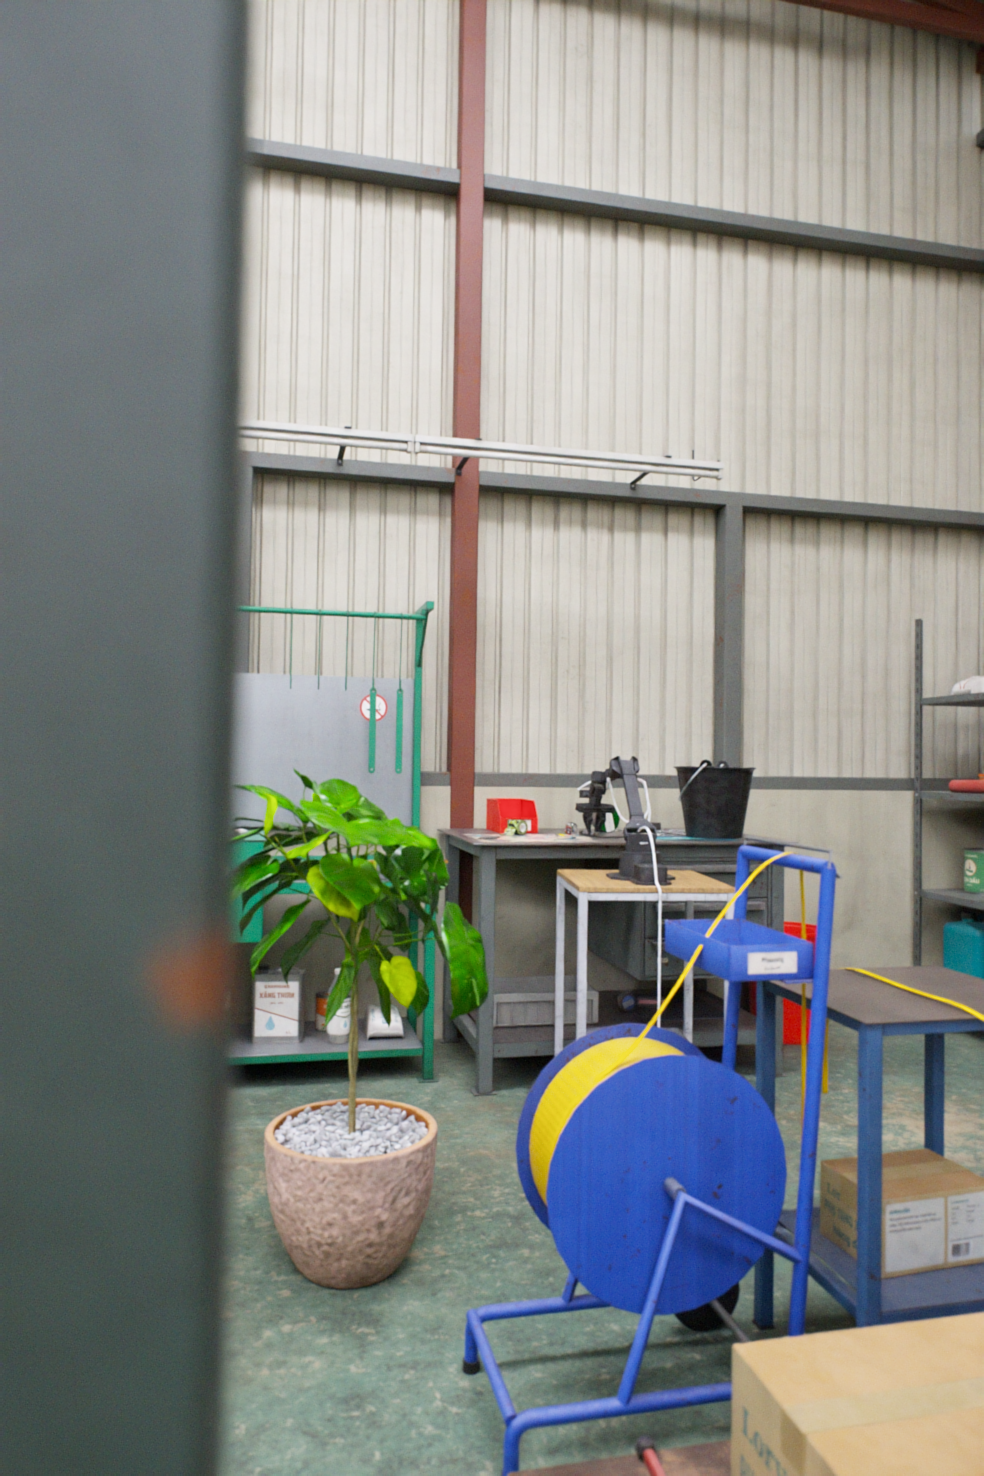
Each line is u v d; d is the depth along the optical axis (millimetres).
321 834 2069
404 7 4144
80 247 159
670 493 4255
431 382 4132
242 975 3810
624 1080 1627
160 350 161
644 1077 1635
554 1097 1752
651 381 4358
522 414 4220
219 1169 163
